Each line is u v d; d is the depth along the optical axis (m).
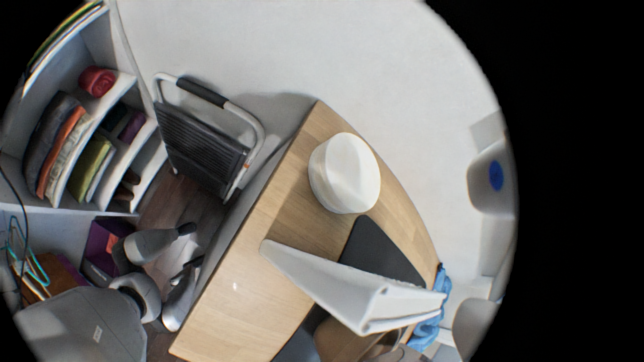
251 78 0.250
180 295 0.457
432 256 0.295
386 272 0.223
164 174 1.034
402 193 0.251
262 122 0.367
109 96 0.315
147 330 0.900
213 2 0.102
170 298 0.432
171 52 0.234
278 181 0.191
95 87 0.251
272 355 0.175
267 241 0.169
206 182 0.778
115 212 0.687
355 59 0.123
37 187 0.163
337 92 0.190
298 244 0.192
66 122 0.204
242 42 0.176
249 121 0.349
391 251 0.227
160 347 0.902
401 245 0.242
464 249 0.179
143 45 0.214
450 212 0.179
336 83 0.176
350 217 0.212
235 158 0.469
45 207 0.211
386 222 0.231
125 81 0.329
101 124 0.514
